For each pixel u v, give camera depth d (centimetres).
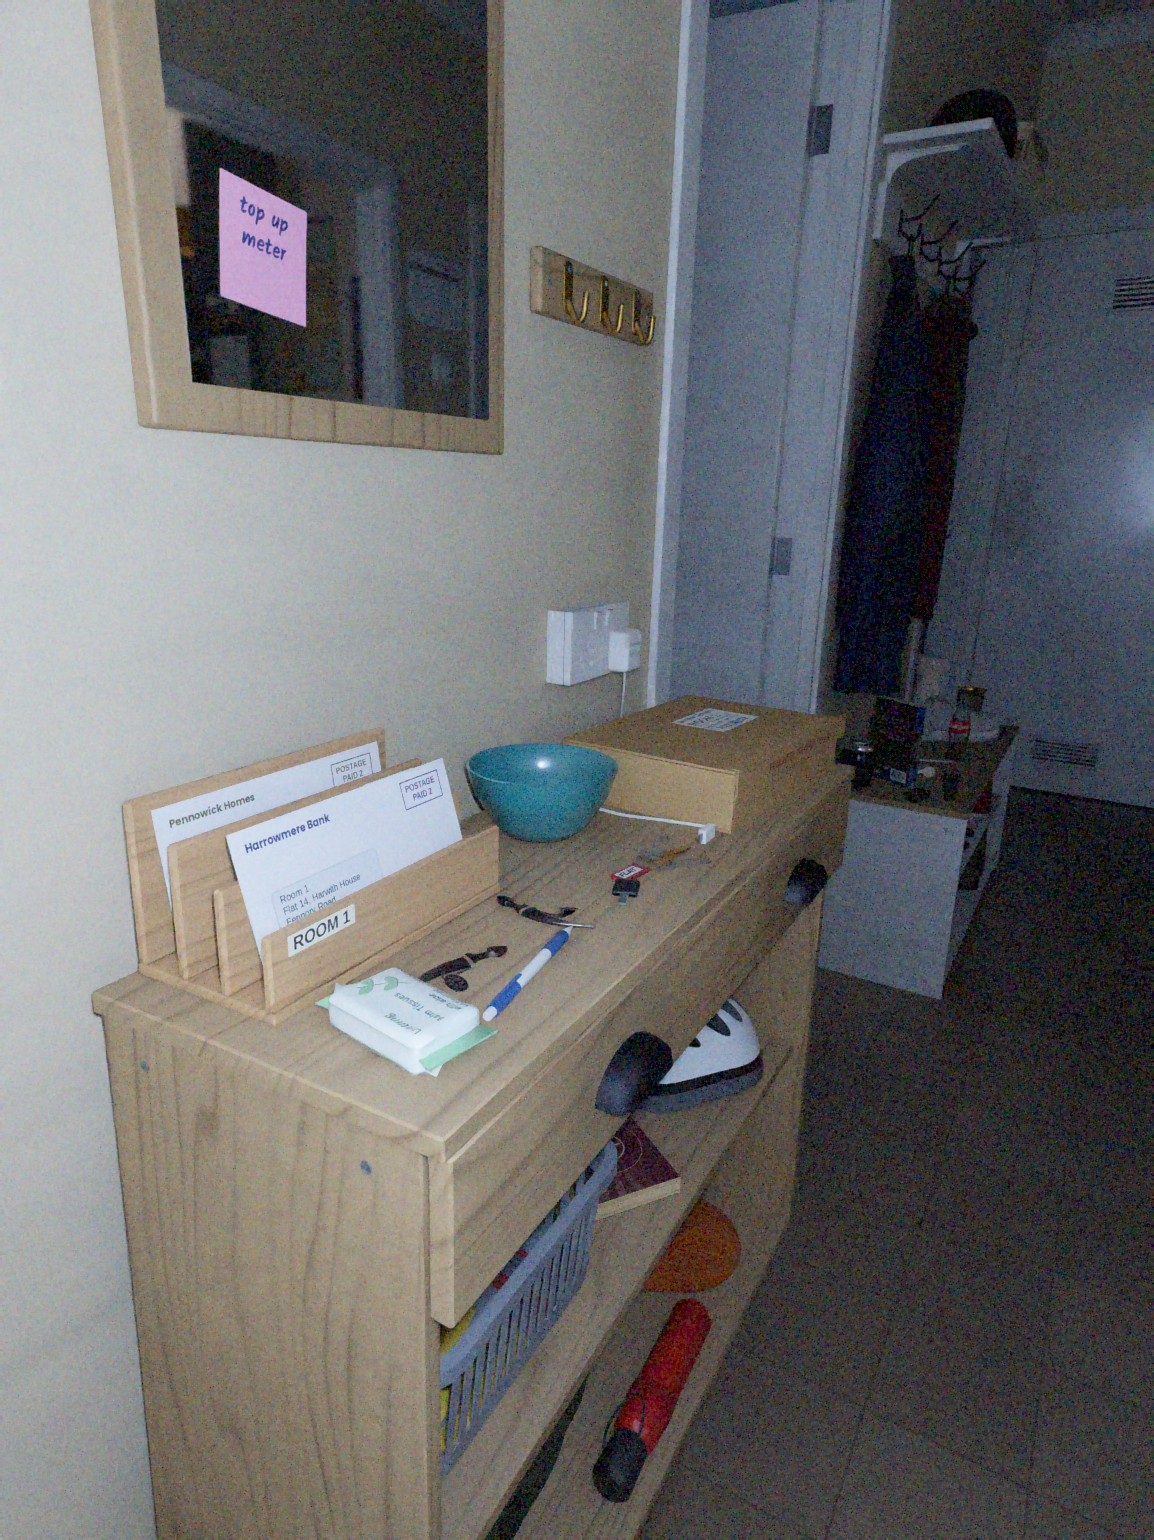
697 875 86.2
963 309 246.5
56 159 57.0
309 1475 65.6
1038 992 230.2
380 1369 59.1
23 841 61.6
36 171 56.1
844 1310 139.9
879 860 224.4
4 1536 69.5
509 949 71.5
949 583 377.9
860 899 229.0
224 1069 60.1
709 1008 86.7
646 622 135.4
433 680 95.2
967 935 258.4
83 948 66.5
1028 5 291.8
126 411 62.9
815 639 211.1
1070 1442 122.6
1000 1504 114.9
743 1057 117.0
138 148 59.0
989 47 258.0
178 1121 63.9
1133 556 351.5
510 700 108.0
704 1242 132.5
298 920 61.8
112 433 62.3
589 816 92.2
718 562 212.7
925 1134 178.1
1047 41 324.5
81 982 66.8
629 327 114.5
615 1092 67.4
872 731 236.4
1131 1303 143.5
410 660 91.6
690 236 124.8
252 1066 57.6
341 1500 64.3
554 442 107.3
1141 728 362.9
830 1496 114.8
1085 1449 121.8
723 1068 115.8
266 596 75.2
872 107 183.7
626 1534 98.8
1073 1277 147.5
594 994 65.6
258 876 62.7
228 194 64.4
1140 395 339.8
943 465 243.0
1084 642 365.4
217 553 70.6
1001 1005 223.7
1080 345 344.9
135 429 63.6
